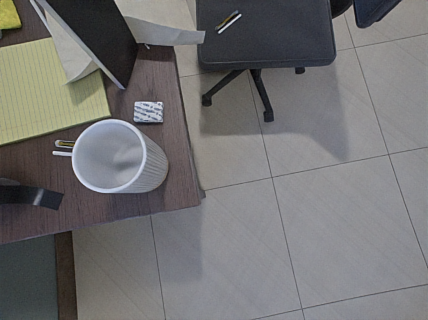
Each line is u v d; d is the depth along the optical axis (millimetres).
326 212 1048
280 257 1012
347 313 977
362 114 1131
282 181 1070
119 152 298
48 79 334
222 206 1047
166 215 1037
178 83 346
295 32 683
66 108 326
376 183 1074
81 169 220
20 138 318
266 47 669
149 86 342
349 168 1085
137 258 1003
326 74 1165
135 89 341
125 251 1007
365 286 996
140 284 985
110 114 329
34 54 340
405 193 1067
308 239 1027
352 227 1038
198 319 965
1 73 334
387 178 1079
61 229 306
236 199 1053
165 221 1032
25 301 757
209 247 1015
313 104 1136
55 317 862
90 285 982
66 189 315
